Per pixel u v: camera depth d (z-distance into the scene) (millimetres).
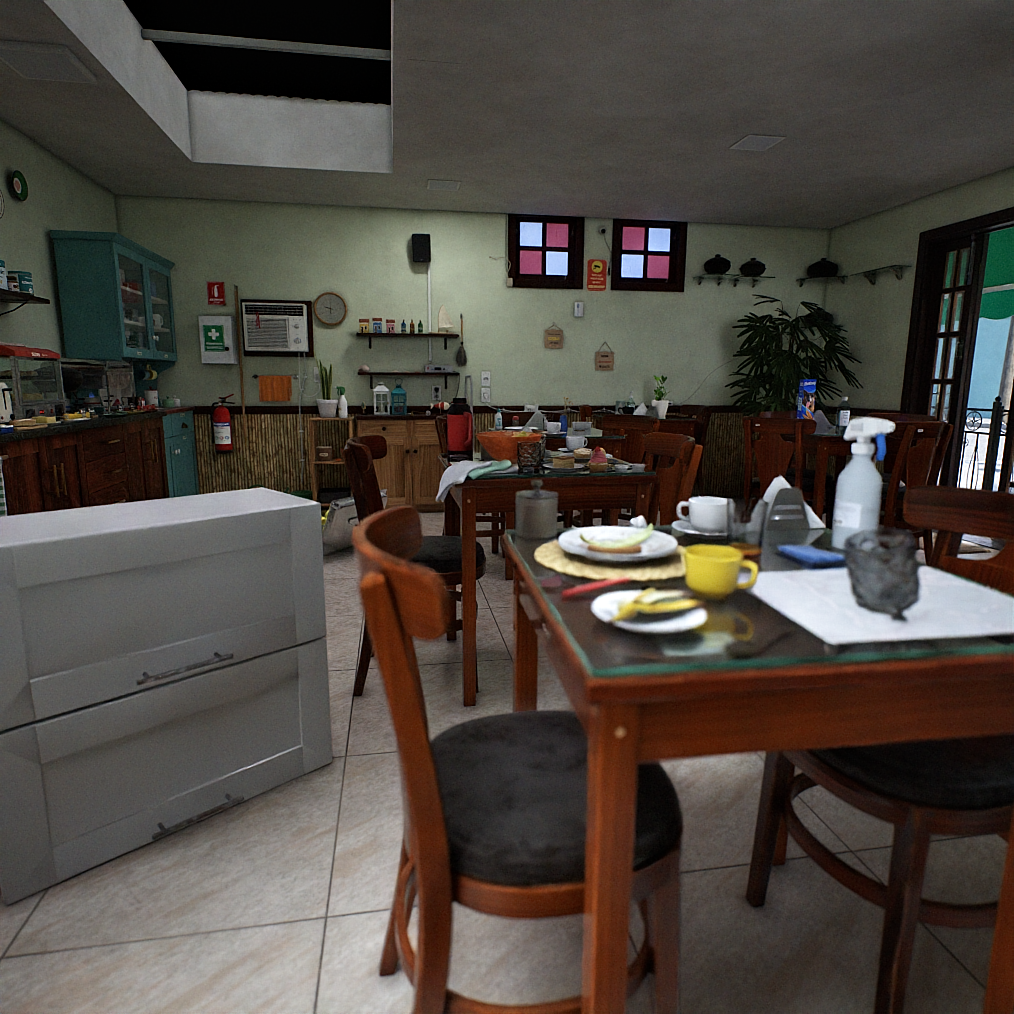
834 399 5951
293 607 1763
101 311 4085
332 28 3405
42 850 1416
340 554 4172
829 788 1124
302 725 1822
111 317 4100
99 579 1430
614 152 3973
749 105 3284
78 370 3683
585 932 811
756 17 2488
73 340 4087
